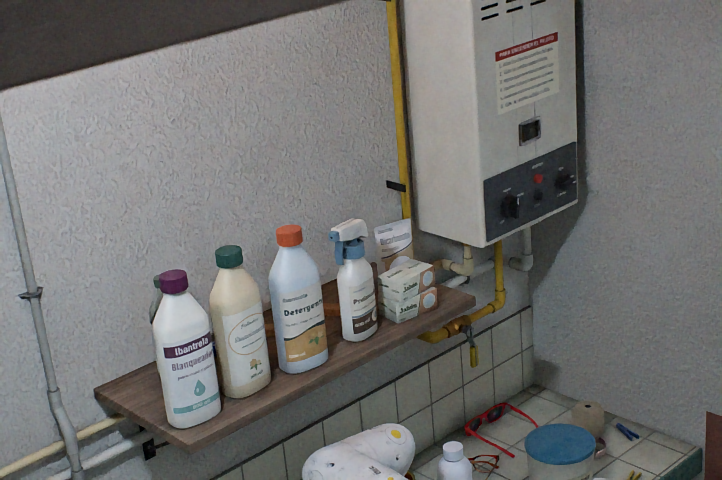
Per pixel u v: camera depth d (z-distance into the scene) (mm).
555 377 3019
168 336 1912
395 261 2404
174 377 1940
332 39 2352
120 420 2173
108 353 2150
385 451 2146
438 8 2370
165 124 2125
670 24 2442
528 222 2581
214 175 2226
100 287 2107
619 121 2615
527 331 3003
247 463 2433
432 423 2821
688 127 2490
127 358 2182
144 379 2154
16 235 1958
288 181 2356
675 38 2444
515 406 2976
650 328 2739
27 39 270
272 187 2330
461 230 2528
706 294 2593
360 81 2430
